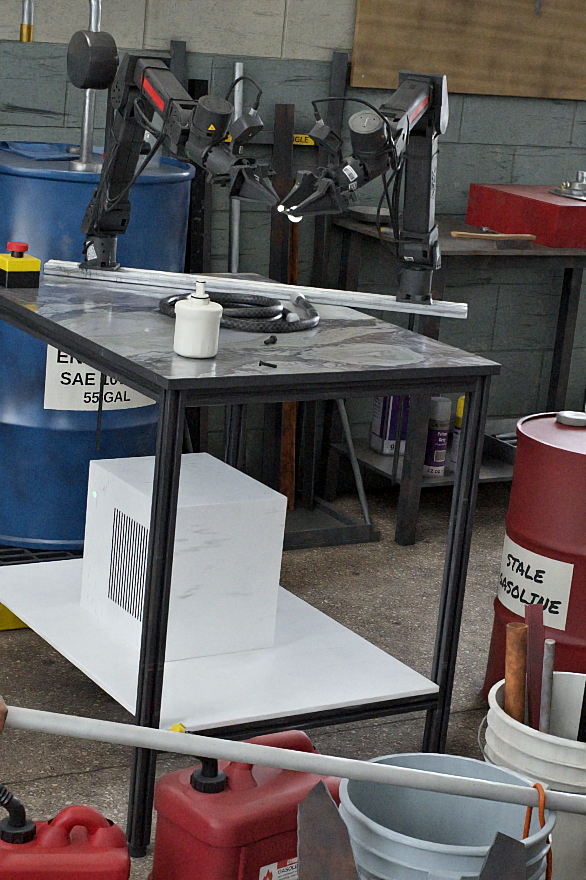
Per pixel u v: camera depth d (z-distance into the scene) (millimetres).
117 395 4100
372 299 3564
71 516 4131
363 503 4887
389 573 4617
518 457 3727
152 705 2988
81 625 3430
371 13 4891
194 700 3135
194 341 2967
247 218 4888
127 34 4570
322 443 5164
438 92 3354
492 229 5077
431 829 2687
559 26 5222
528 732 2784
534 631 2996
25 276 3432
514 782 2619
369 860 2447
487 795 2466
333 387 3003
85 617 3473
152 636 2943
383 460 5015
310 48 4849
